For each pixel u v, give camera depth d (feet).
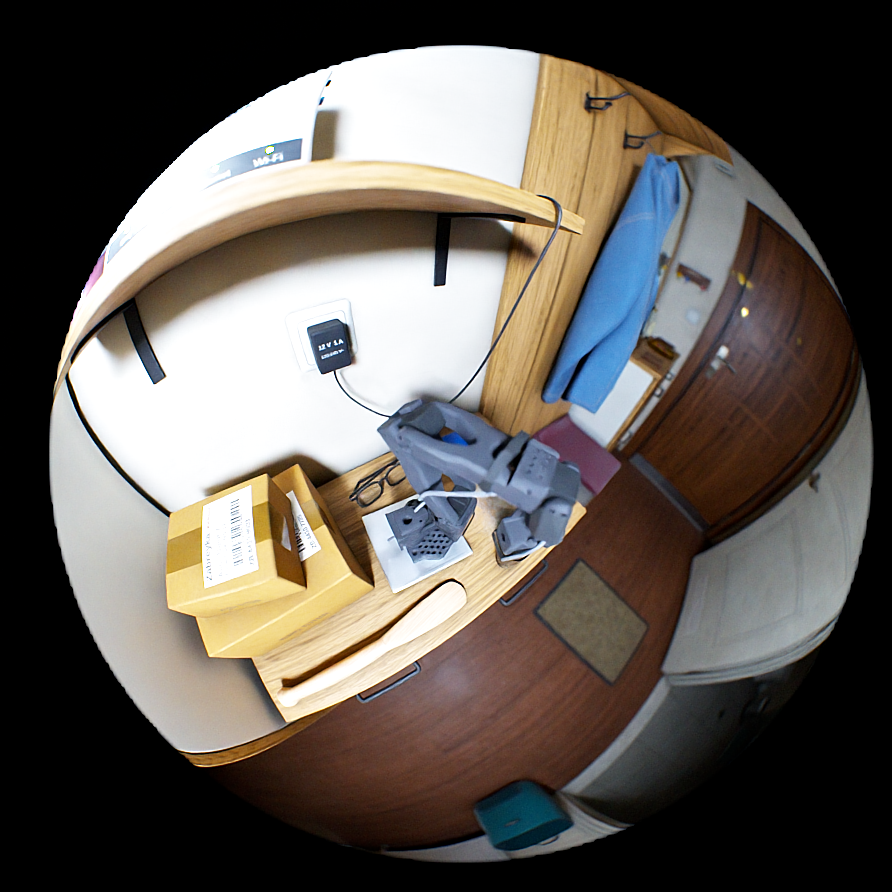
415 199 0.394
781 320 1.236
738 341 2.274
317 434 1.172
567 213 0.490
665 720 1.538
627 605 3.196
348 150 0.333
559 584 3.470
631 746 1.364
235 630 0.502
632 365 2.489
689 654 1.975
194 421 0.638
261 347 0.702
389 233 0.699
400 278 0.883
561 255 1.215
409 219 0.692
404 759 1.519
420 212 0.688
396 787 1.100
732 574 2.250
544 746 1.712
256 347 0.687
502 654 2.747
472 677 2.505
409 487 1.452
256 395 0.807
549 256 1.174
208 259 0.338
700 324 2.802
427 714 2.081
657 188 0.629
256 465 1.004
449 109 0.288
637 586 3.428
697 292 2.526
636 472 5.250
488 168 0.619
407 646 0.893
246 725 0.301
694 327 2.936
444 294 1.077
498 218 0.570
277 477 0.949
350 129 0.253
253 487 0.679
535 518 0.618
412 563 1.128
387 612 0.986
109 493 0.255
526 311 1.441
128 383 0.303
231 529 0.565
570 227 0.542
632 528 4.226
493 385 1.818
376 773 1.248
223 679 0.416
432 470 0.801
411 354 1.230
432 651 2.714
